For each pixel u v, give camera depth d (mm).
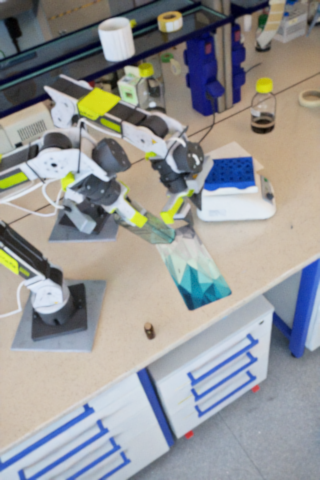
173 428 1587
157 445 1519
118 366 1013
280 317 1896
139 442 1413
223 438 1719
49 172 743
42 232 1352
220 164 1222
